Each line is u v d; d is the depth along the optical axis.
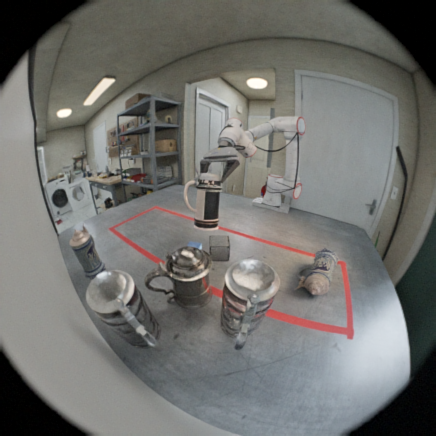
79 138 3.021
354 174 0.895
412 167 0.499
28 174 0.220
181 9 0.318
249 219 0.938
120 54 0.726
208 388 0.190
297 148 0.721
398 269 0.602
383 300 0.306
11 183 0.086
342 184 0.986
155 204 1.121
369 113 0.600
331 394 0.111
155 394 0.148
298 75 0.763
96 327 0.275
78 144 3.070
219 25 0.552
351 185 0.942
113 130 2.026
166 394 0.163
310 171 1.101
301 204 1.252
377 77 0.362
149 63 1.096
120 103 1.865
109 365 0.133
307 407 0.104
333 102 0.743
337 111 0.762
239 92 2.344
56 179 2.373
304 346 0.268
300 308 0.386
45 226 0.347
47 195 2.396
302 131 0.710
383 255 0.818
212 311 0.397
